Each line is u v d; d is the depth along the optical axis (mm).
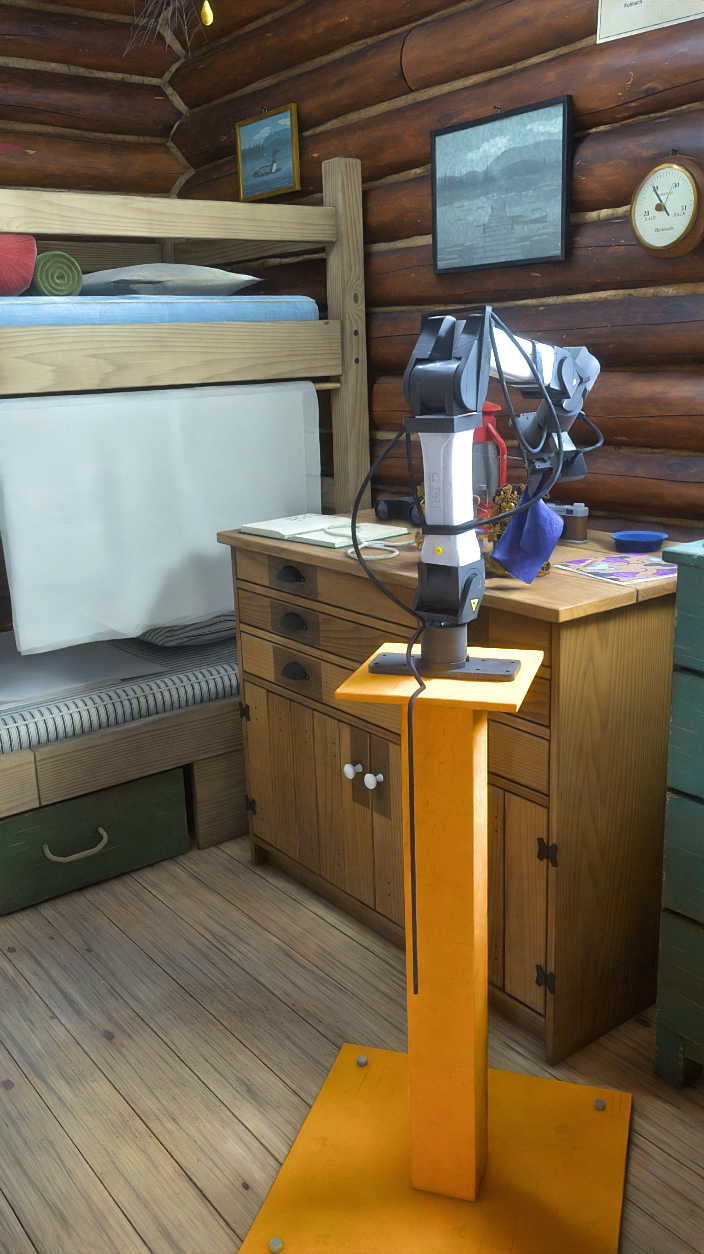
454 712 1395
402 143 2590
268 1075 1909
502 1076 1865
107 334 2346
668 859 1730
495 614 1800
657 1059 1858
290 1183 1644
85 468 3495
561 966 1860
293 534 2339
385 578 1983
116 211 2310
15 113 3130
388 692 1353
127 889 2593
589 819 1828
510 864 1890
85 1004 2139
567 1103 1793
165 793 2683
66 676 2720
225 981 2199
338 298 2708
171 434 3562
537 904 1852
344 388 2758
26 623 3419
